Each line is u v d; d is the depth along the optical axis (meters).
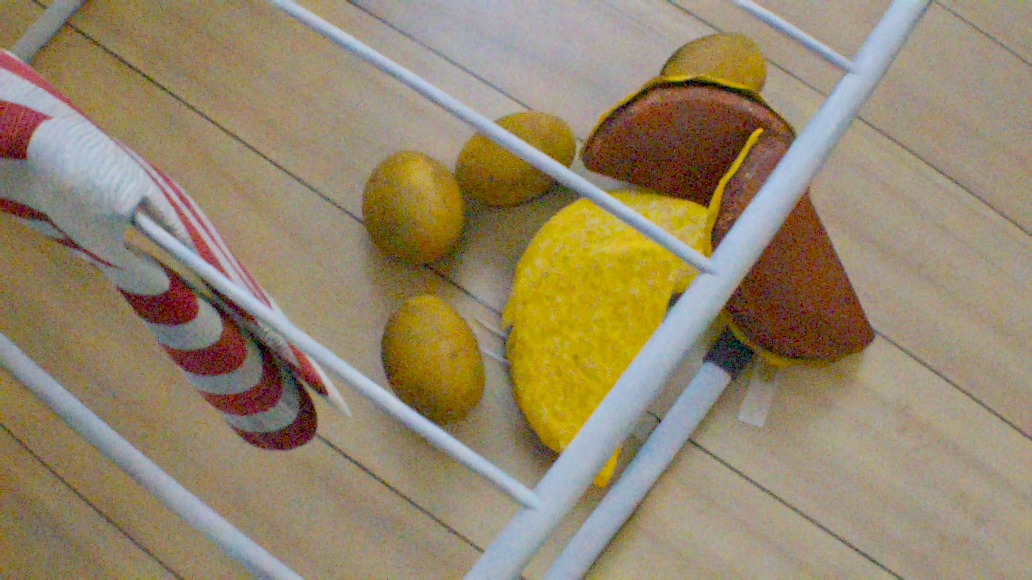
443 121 0.841
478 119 0.297
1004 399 0.776
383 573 0.747
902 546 0.747
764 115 0.753
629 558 0.749
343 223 0.819
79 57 0.863
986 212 0.818
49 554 0.749
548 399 0.731
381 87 0.850
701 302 0.282
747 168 0.726
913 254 0.809
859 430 0.772
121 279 0.318
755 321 0.729
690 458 0.768
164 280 0.320
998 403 0.775
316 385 0.407
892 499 0.757
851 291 0.751
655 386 0.277
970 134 0.837
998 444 0.767
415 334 0.725
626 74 0.851
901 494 0.758
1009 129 0.838
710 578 0.744
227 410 0.401
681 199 0.782
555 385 0.730
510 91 0.848
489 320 0.797
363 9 0.870
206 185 0.829
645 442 0.772
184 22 0.870
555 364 0.730
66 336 0.796
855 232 0.814
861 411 0.776
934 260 0.807
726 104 0.746
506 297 0.802
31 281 0.809
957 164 0.829
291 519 0.758
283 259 0.811
